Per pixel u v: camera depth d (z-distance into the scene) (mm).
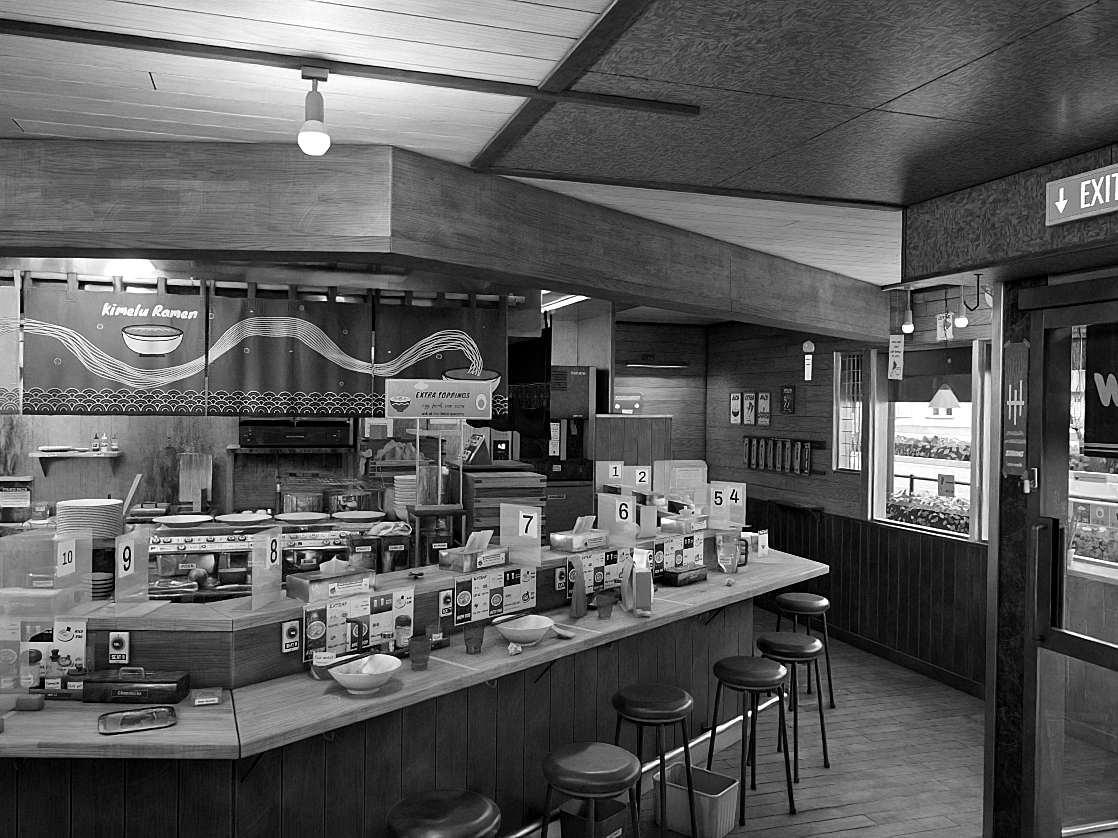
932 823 3781
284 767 2629
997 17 1830
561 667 3581
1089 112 2403
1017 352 3460
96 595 4330
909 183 3183
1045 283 3340
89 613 2600
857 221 3841
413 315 4419
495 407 4549
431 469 4480
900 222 3850
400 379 4354
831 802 3969
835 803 3960
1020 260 2996
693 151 2820
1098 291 3052
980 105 2359
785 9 1806
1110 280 3010
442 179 2956
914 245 3498
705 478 8813
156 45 1992
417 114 2495
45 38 1951
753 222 3891
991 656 3554
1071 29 1883
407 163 2844
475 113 2480
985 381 5456
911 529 6027
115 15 1877
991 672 3553
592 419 7709
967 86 2222
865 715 5102
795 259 4846
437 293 4453
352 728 2812
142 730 2238
